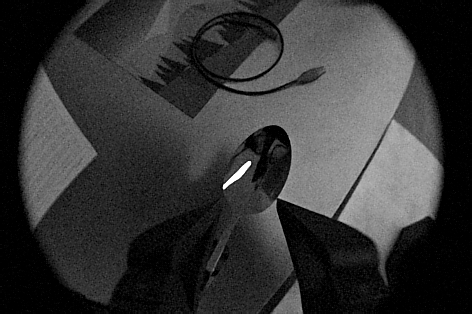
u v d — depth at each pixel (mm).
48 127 233
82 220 206
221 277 189
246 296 184
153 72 246
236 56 248
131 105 238
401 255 312
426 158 364
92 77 252
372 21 266
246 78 237
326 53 249
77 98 245
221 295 185
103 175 218
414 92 1221
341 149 217
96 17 281
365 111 228
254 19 264
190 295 88
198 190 211
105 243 199
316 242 73
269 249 195
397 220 337
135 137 228
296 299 313
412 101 1203
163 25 267
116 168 219
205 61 248
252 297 184
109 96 243
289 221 109
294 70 244
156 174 216
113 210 208
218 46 253
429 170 357
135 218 205
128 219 205
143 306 54
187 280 92
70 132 230
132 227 203
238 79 237
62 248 198
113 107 239
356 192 354
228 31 259
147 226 203
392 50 251
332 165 213
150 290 59
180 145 224
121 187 214
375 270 59
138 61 252
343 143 219
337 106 230
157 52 254
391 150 371
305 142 220
